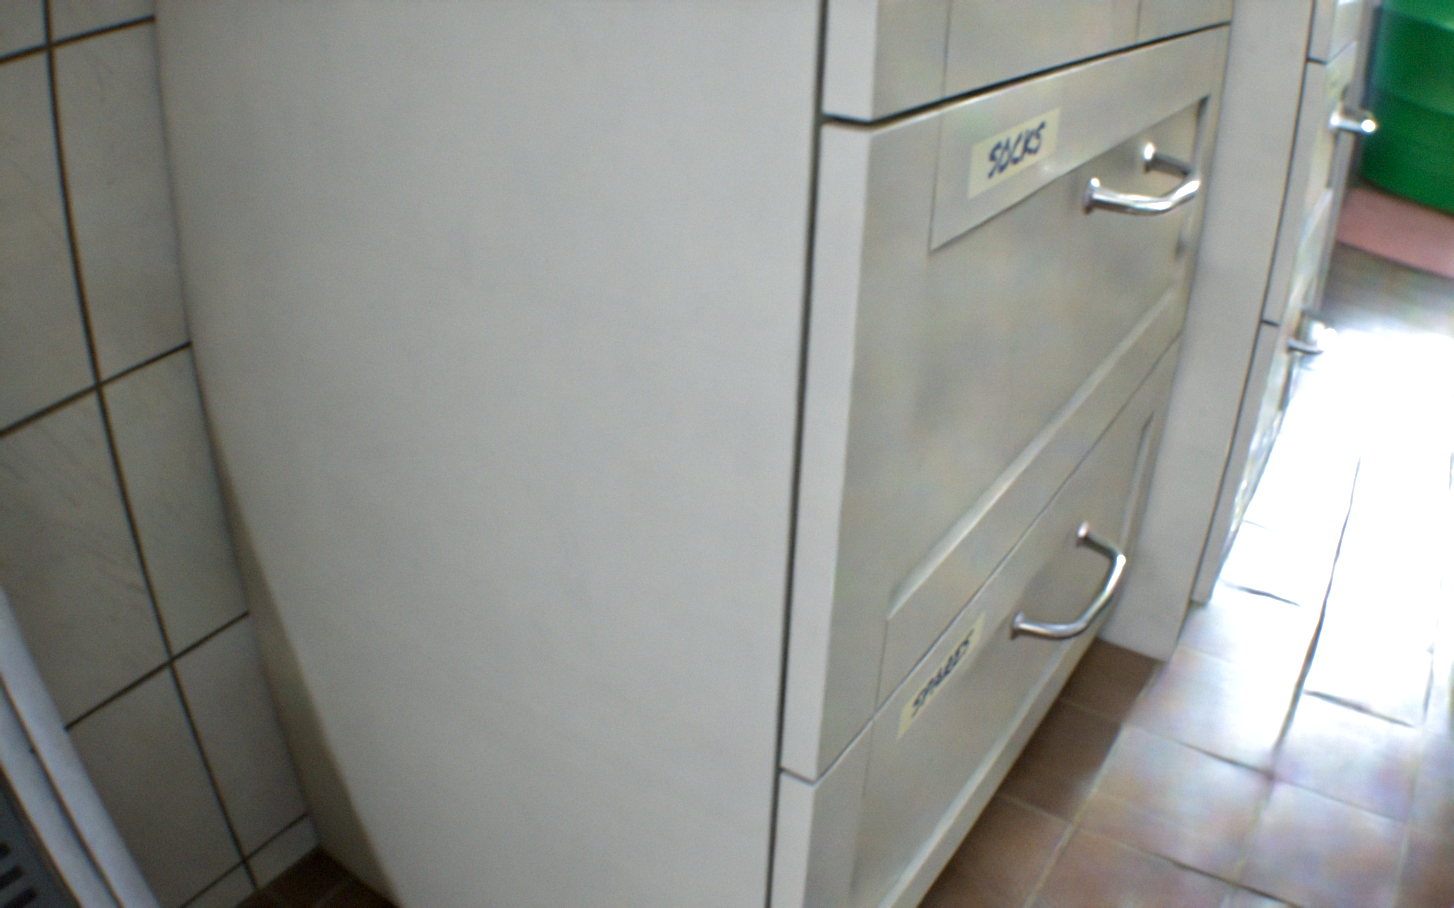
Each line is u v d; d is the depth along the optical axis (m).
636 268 0.415
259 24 0.481
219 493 0.690
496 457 0.505
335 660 0.684
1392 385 1.797
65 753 0.486
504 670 0.574
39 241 0.519
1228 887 0.862
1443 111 2.928
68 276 0.543
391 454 0.552
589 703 0.544
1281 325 0.944
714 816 0.528
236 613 0.730
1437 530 1.375
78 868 0.490
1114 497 0.941
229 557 0.712
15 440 0.540
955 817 0.759
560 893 0.649
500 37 0.405
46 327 0.540
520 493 0.506
